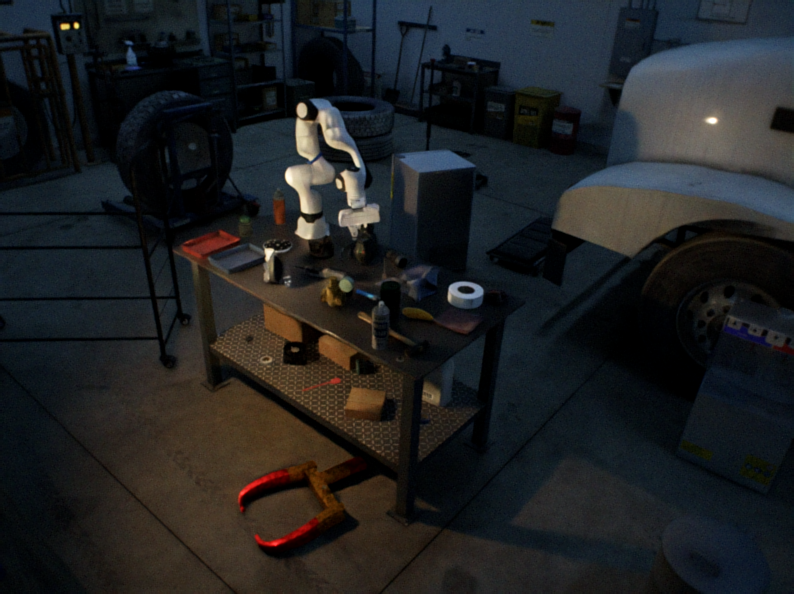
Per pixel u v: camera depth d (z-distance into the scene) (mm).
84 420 3282
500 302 2803
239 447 3167
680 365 3612
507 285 4806
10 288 4442
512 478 3064
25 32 6191
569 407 3559
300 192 3220
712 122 3529
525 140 8181
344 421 2928
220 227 5518
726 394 3048
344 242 3316
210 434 3239
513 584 2547
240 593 2457
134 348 3872
